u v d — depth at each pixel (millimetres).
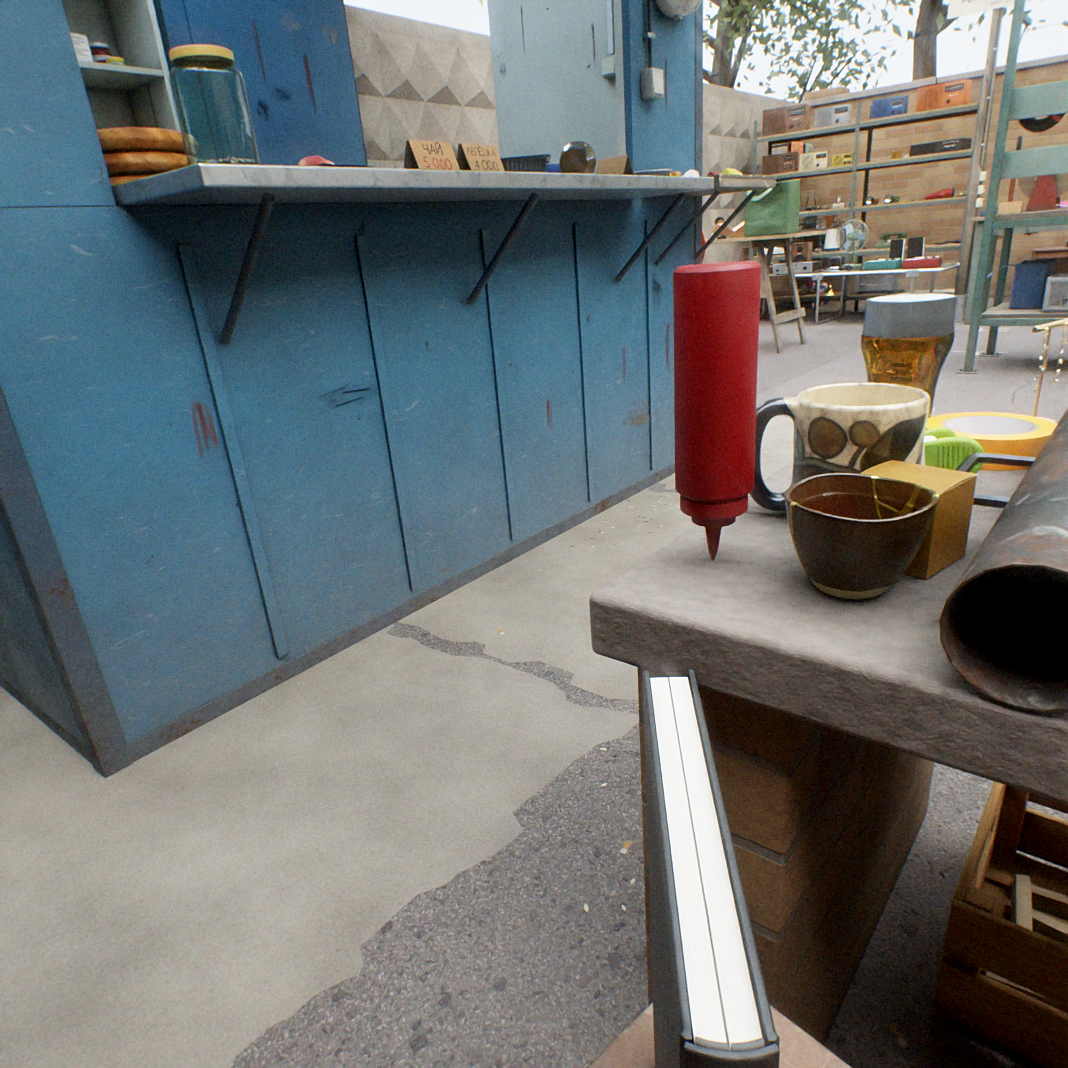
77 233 1123
